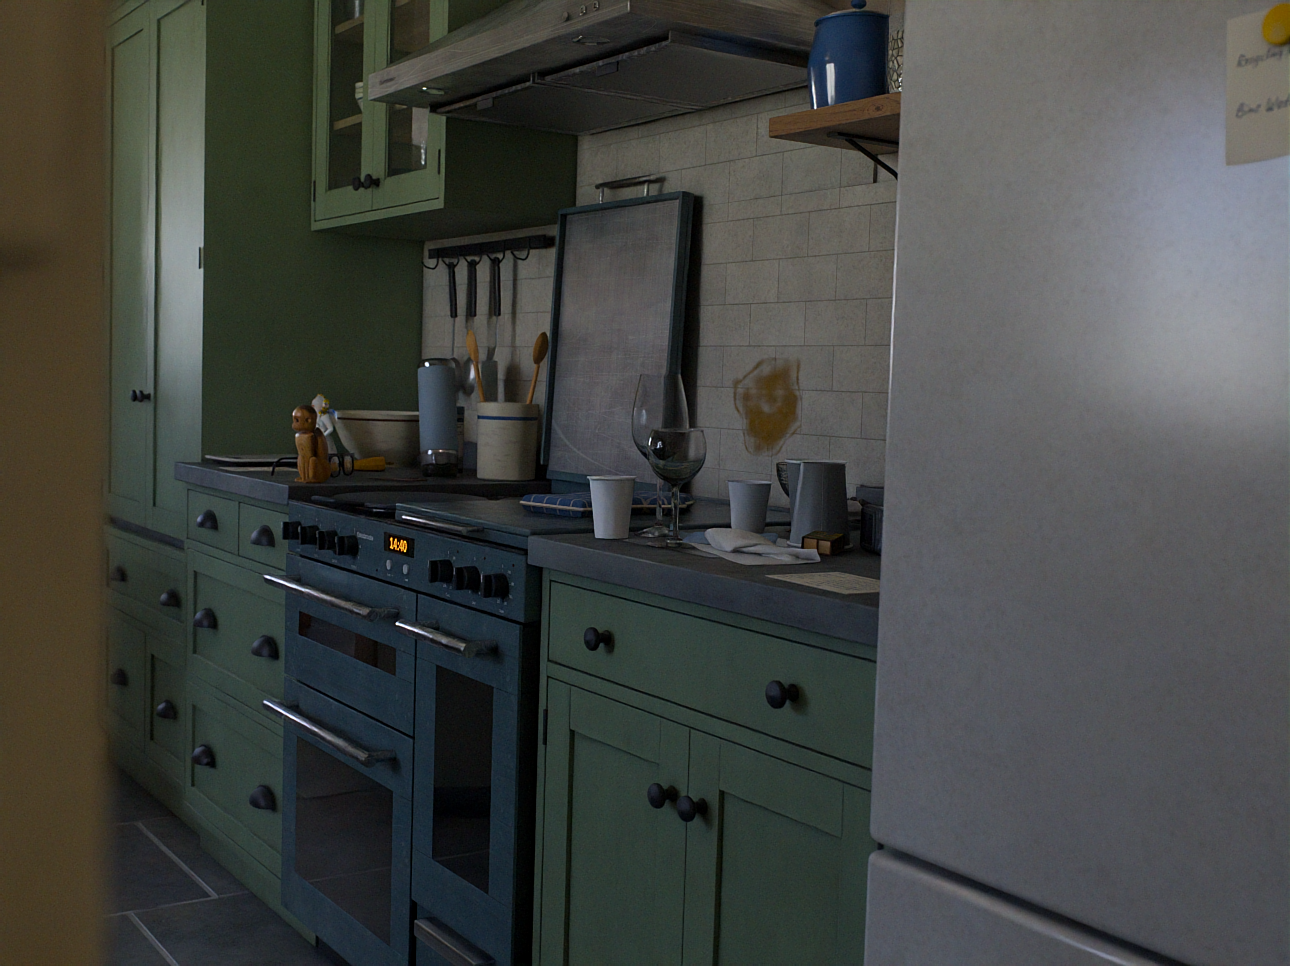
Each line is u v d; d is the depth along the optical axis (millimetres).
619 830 1925
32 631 219
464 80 2597
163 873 3294
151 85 3715
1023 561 1280
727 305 2677
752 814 1694
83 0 217
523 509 2368
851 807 1544
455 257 3558
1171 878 1160
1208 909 1133
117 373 4039
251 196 3447
